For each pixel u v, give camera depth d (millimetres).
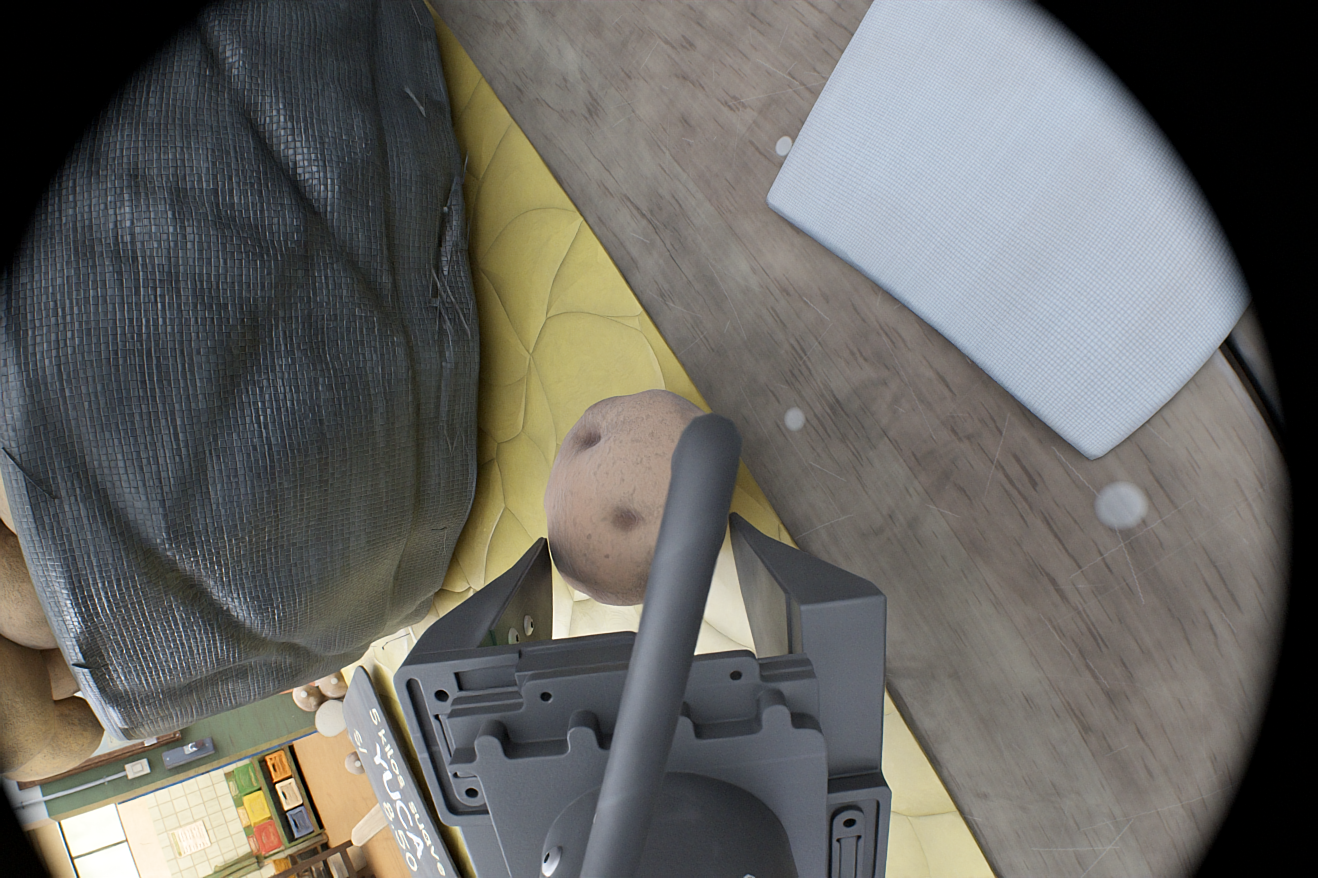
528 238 279
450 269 287
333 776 4905
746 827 110
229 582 252
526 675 126
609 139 232
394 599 360
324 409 241
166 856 5366
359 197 239
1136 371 121
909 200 151
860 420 182
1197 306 108
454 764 121
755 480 215
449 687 135
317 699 851
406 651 515
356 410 251
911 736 187
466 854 518
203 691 305
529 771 121
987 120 132
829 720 143
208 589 250
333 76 225
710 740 118
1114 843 146
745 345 207
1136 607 136
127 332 184
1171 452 124
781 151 181
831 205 167
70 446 183
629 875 54
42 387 169
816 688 119
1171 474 125
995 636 164
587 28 227
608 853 53
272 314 220
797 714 121
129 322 184
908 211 152
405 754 582
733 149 193
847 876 153
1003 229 136
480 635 143
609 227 242
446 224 283
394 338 260
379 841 4187
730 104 189
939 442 166
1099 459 136
